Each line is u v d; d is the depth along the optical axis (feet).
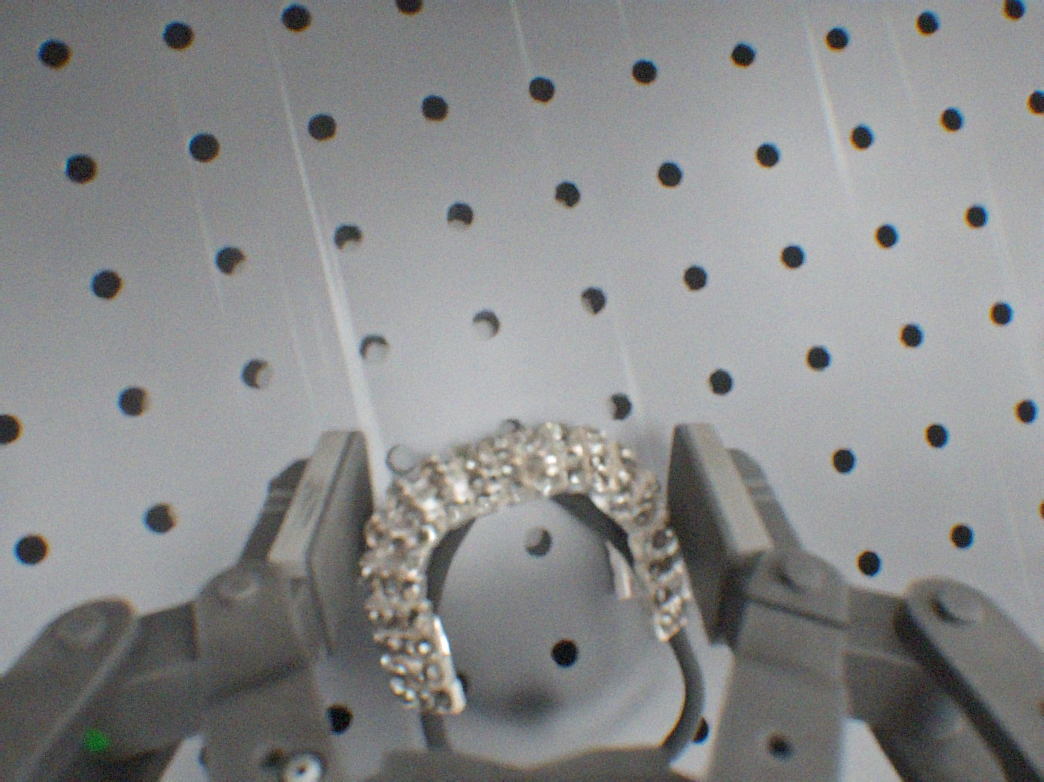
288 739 0.225
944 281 0.545
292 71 0.486
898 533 0.529
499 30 0.507
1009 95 0.562
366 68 0.493
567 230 0.507
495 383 0.494
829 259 0.533
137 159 0.469
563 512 0.496
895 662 0.288
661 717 0.498
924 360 0.540
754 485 0.390
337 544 0.370
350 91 0.491
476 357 0.493
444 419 0.488
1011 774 0.240
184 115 0.475
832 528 0.522
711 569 0.357
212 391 0.468
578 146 0.511
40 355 0.455
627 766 0.239
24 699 0.258
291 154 0.483
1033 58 0.566
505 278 0.499
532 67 0.509
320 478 0.380
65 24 0.467
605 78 0.517
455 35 0.503
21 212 0.458
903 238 0.543
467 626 0.483
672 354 0.513
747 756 0.217
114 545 0.455
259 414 0.471
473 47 0.504
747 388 0.519
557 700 0.488
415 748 0.474
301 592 0.325
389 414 0.483
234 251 0.488
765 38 0.535
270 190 0.480
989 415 0.545
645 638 0.499
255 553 0.348
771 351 0.523
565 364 0.501
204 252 0.472
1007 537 0.541
